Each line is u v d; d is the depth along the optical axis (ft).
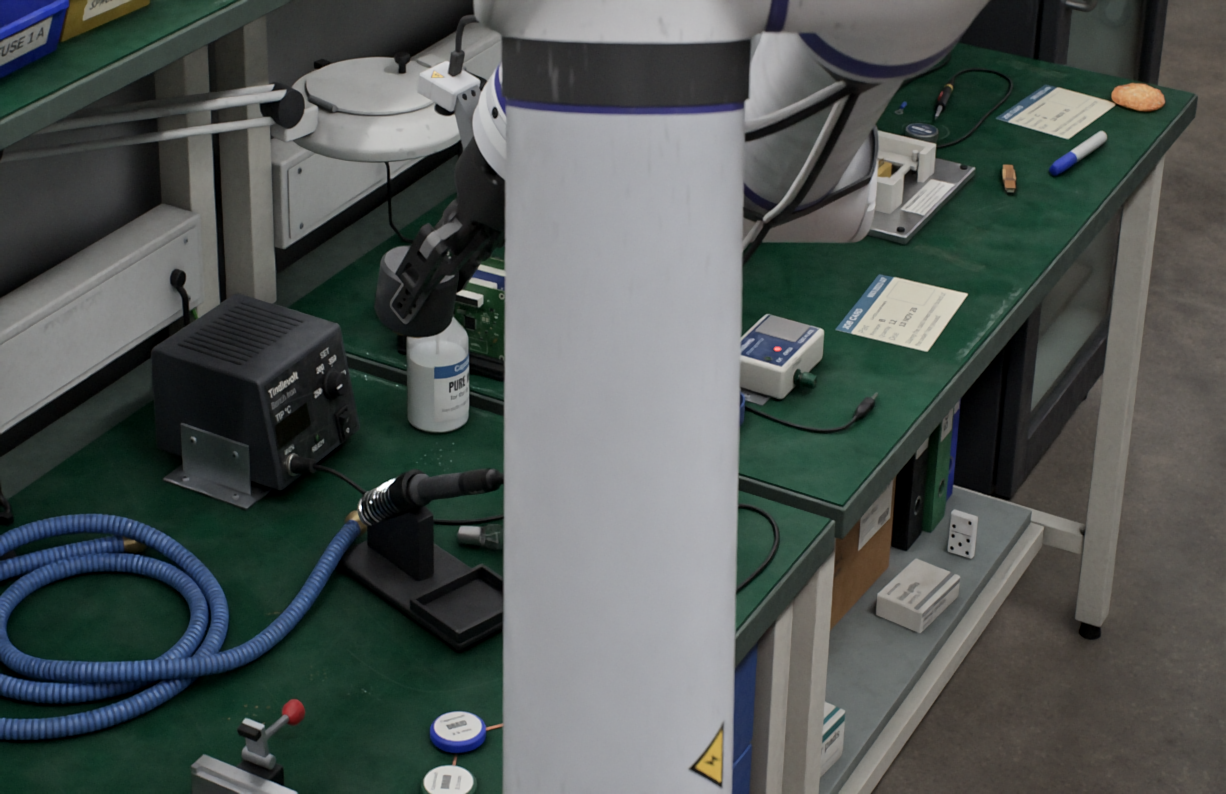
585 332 3.661
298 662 6.635
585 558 3.715
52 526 6.979
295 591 6.940
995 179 9.649
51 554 6.964
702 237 3.672
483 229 6.207
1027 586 11.942
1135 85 10.435
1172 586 11.975
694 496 3.730
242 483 7.371
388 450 7.655
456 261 6.214
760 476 7.572
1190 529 12.450
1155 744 10.837
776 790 7.706
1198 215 15.888
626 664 3.733
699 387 3.707
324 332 7.500
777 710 7.551
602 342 3.656
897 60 3.962
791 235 5.558
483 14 3.673
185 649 6.598
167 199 8.025
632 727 3.749
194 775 5.944
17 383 7.297
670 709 3.762
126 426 7.746
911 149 9.565
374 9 9.126
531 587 3.779
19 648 6.659
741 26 3.687
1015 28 11.133
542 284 3.689
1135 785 10.574
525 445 3.758
